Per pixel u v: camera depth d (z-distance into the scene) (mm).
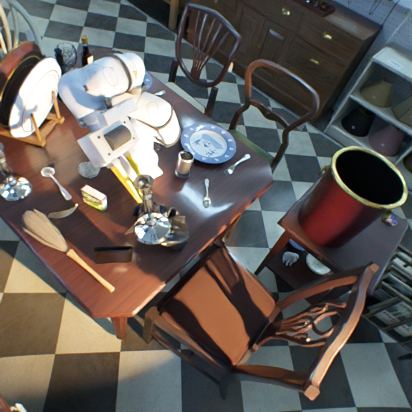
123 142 692
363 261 1429
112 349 1586
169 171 1318
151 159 1223
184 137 1419
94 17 3289
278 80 2968
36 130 1200
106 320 1656
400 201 1170
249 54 3014
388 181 1310
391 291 1546
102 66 616
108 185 1217
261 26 2784
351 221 1244
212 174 1357
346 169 1399
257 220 2221
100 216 1134
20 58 1047
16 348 1509
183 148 1410
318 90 2773
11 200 1095
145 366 1573
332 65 2580
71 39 2992
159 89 1612
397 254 1627
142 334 1653
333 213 1263
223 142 1472
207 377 1470
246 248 2073
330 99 2844
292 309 1897
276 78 2971
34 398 1421
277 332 1147
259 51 2930
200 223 1202
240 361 1250
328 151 2810
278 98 3078
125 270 1040
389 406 1703
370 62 2384
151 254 1090
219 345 1239
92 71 604
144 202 783
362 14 2702
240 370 1110
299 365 1723
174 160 1359
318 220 1344
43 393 1435
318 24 2479
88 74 604
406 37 2517
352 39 2383
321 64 2633
